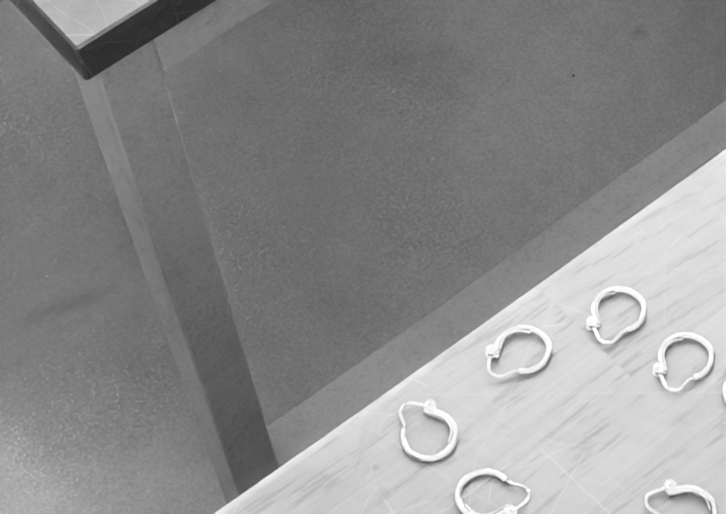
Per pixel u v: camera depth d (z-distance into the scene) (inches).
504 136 68.52
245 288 65.68
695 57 69.84
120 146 38.34
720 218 20.60
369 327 64.08
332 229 66.81
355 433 19.46
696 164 55.93
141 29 35.83
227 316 44.75
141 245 42.25
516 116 69.03
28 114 71.94
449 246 65.77
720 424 19.01
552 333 19.94
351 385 52.58
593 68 70.05
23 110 72.10
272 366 63.56
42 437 62.84
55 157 70.42
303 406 52.34
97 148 70.44
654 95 68.92
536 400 19.45
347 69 71.40
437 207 66.88
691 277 20.16
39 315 65.98
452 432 19.26
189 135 70.29
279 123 70.13
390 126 69.42
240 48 72.72
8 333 65.66
